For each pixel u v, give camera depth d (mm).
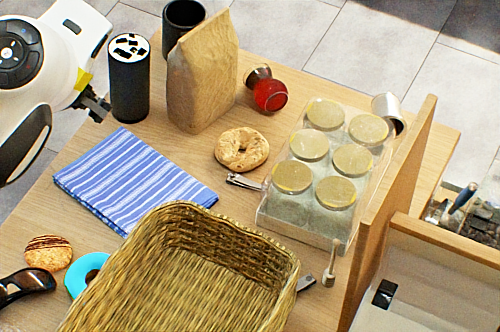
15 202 3058
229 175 2032
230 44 2024
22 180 3107
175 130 2107
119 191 1995
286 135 2115
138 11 3554
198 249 1831
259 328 1647
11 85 1121
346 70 3447
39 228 1948
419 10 3636
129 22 3520
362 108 2170
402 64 3478
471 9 3654
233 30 2027
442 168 2089
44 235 1926
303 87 2195
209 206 1989
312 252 1952
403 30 3573
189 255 1837
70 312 1644
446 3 3665
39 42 1131
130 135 2075
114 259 1710
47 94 1176
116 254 1712
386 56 3495
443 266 1703
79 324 1665
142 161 2041
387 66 3468
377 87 3410
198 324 1757
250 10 3588
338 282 1916
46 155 3167
